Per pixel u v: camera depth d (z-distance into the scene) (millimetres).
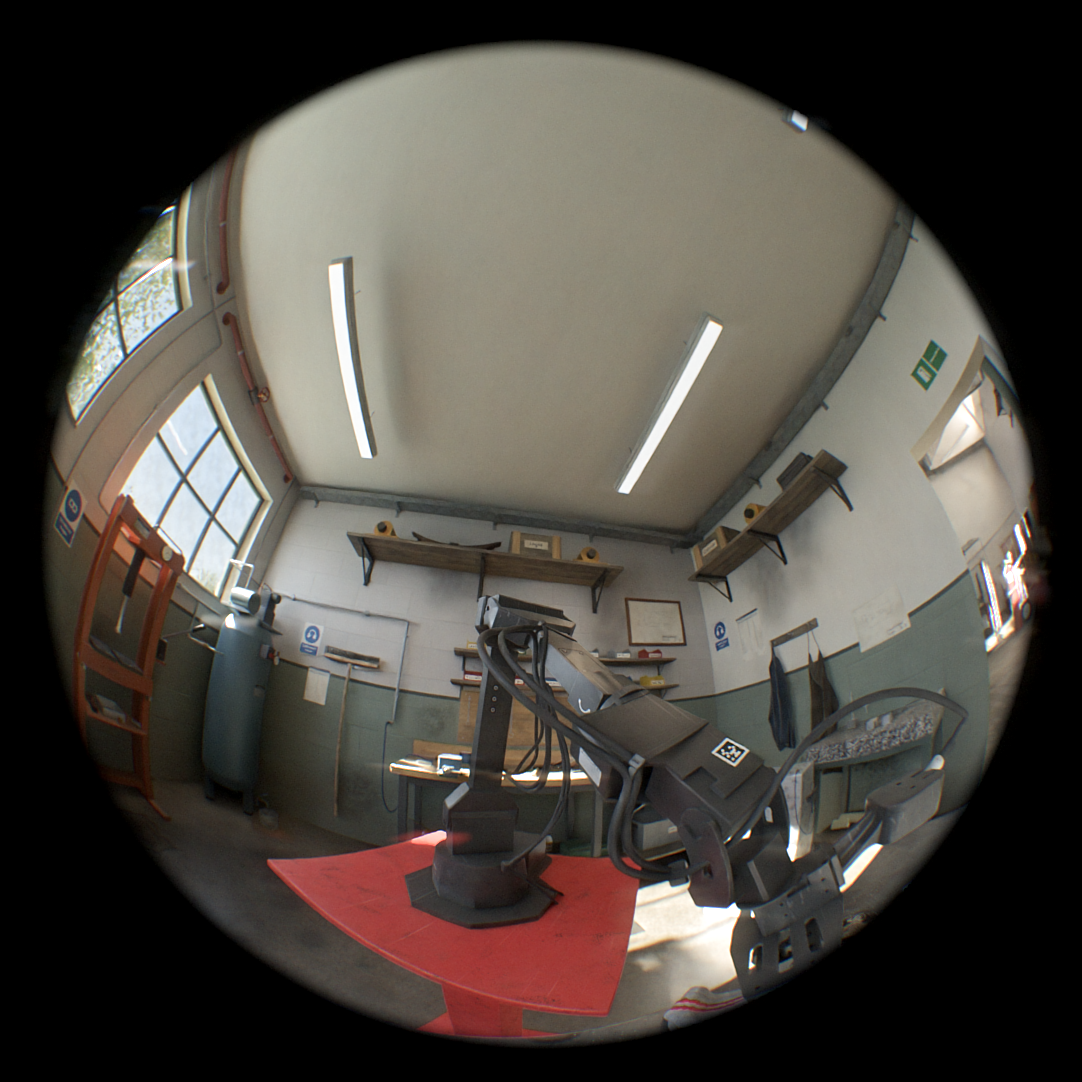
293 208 602
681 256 1132
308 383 1804
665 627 2860
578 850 1352
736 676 2357
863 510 1296
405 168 647
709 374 1790
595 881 280
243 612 1526
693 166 586
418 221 981
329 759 1662
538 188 868
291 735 1652
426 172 704
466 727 2077
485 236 1120
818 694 1397
